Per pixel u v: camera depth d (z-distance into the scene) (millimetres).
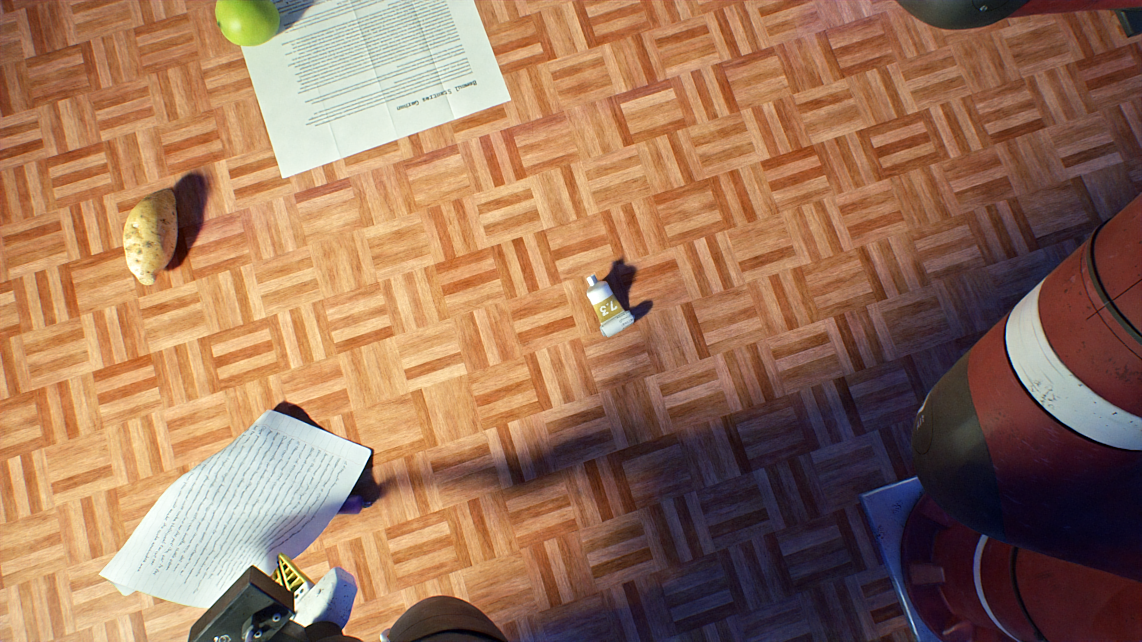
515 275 889
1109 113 919
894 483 834
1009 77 928
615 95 929
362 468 842
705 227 897
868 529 833
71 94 935
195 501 796
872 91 927
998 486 467
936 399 506
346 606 665
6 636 821
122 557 773
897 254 889
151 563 769
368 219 903
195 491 797
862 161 911
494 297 884
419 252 895
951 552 774
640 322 877
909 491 826
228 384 869
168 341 878
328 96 931
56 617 824
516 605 822
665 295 883
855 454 848
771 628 816
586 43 942
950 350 868
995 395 440
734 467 847
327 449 849
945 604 795
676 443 852
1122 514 457
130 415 863
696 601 821
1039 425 420
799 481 843
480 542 834
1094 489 442
